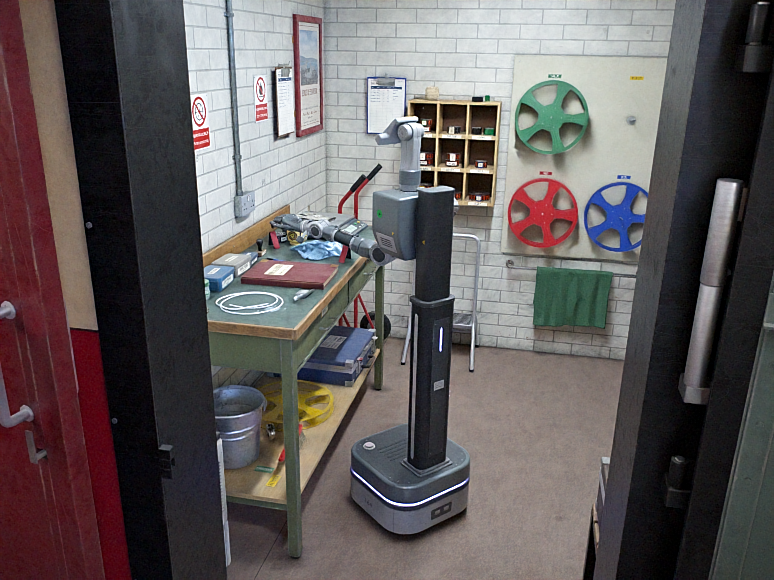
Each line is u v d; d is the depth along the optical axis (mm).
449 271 2371
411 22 3767
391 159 4035
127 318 1352
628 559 1289
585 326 4114
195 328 1559
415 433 2525
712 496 1119
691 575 1175
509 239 4021
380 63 3872
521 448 3190
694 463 1157
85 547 1316
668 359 1150
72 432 1244
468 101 3743
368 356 3434
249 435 2539
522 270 4085
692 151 1039
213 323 2211
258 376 3341
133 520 1521
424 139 3951
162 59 1329
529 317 4169
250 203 2980
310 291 2442
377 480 2563
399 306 4326
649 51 3568
